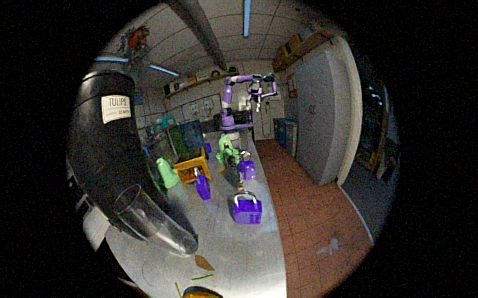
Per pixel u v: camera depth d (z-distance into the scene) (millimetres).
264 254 98
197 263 87
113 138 69
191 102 2740
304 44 499
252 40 1027
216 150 562
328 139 764
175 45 751
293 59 1094
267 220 161
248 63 2063
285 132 2073
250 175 281
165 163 306
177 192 276
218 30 672
